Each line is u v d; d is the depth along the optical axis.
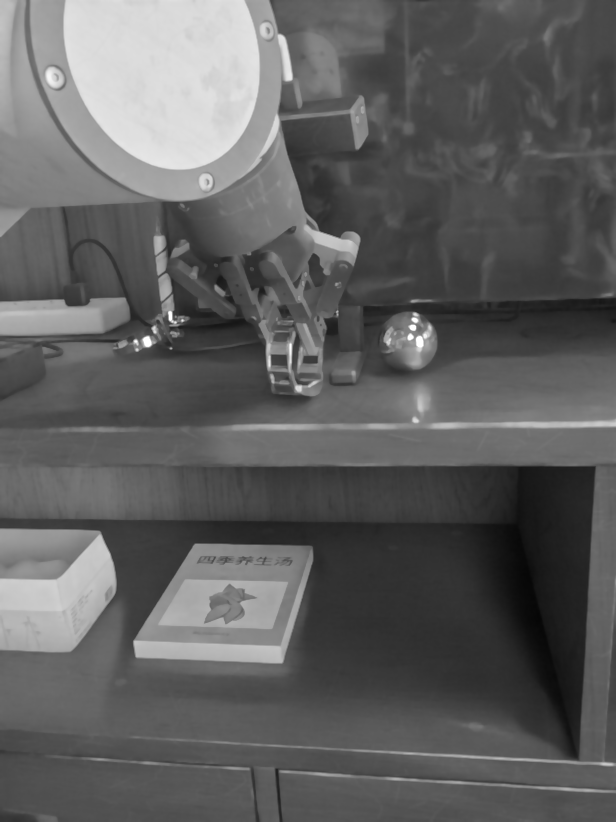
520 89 0.565
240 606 0.759
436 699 0.634
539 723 0.599
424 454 0.490
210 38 0.217
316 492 0.970
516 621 0.737
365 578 0.834
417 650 0.701
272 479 0.974
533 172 0.580
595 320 0.776
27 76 0.192
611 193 0.576
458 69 0.567
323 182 0.606
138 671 0.695
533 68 0.560
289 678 0.673
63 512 1.035
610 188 0.575
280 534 0.952
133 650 0.728
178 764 0.613
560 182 0.579
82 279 0.979
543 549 0.721
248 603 0.764
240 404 0.552
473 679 0.656
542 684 0.644
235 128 0.228
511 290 0.608
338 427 0.494
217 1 0.216
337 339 0.759
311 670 0.682
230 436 0.506
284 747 0.592
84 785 0.634
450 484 0.940
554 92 0.562
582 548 0.534
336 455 0.499
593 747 0.551
